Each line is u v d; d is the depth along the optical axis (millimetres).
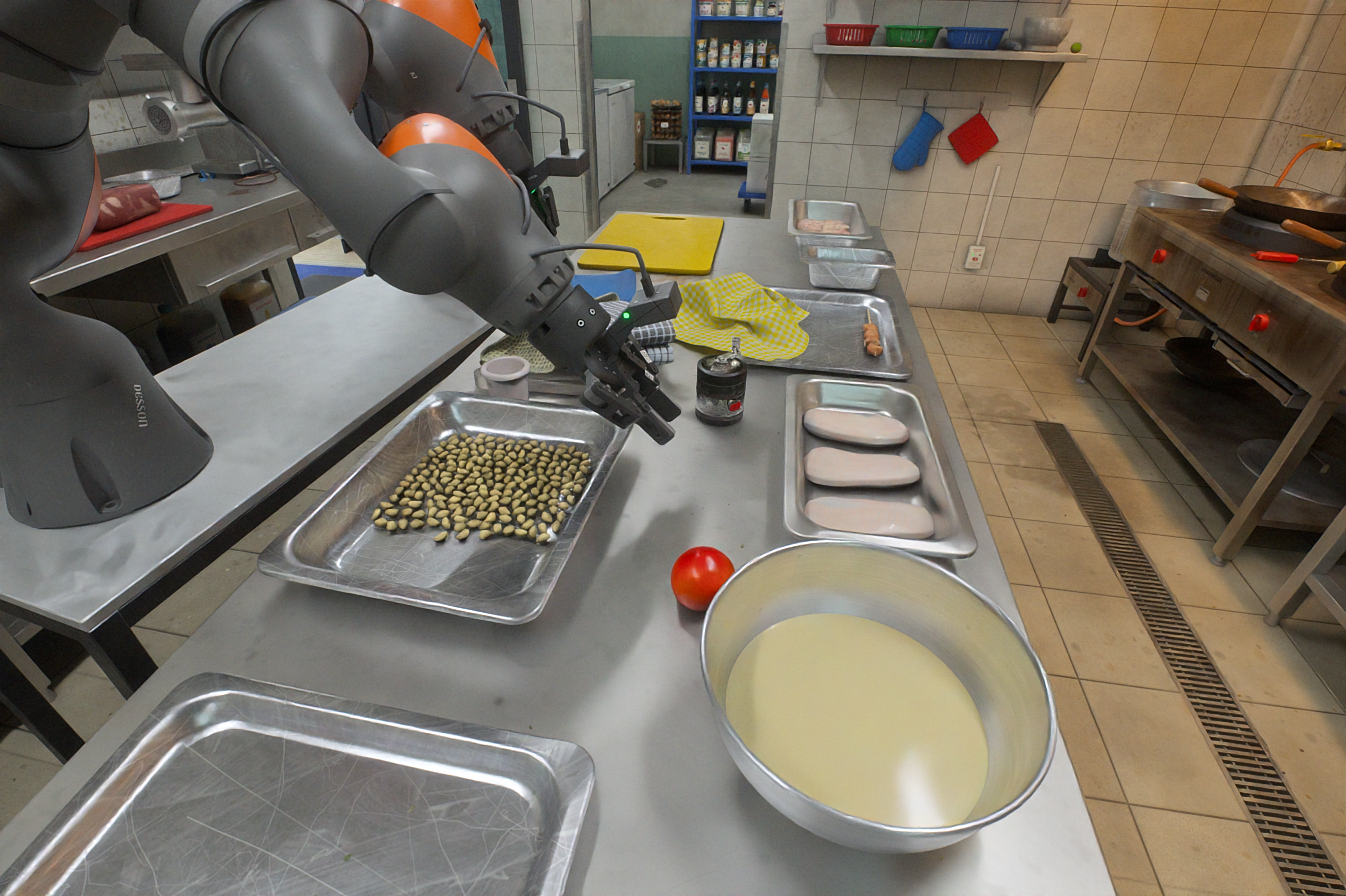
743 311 1058
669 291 572
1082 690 1447
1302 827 1190
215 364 1140
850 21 2784
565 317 582
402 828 394
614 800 412
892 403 808
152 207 1621
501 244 541
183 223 1600
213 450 909
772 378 907
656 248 1385
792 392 793
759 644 485
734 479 706
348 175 475
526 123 3086
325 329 1272
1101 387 2685
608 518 649
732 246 1444
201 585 1692
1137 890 1099
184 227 1568
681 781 423
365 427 1014
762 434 784
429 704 469
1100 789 1252
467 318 1322
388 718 438
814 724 429
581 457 730
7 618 1334
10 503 766
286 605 547
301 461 897
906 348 952
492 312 572
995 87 2817
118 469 775
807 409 818
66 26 530
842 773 401
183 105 1873
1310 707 1402
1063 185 2980
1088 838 392
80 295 1675
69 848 369
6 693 930
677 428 794
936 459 674
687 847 389
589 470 706
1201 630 1590
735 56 5771
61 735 1017
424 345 1211
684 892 368
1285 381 1578
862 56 2849
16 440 724
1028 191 3023
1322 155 2390
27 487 746
